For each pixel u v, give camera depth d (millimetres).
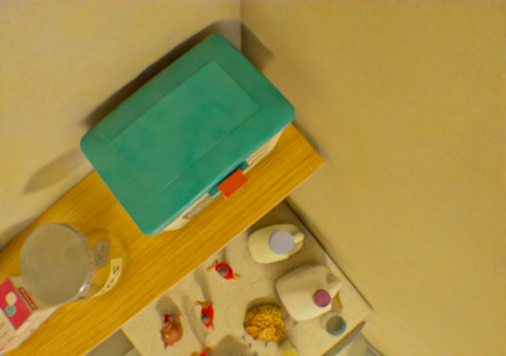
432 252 381
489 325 354
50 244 321
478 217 259
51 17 217
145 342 932
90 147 336
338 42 274
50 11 212
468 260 315
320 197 656
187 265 448
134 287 442
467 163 232
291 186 467
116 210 459
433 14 172
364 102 305
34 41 224
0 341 351
